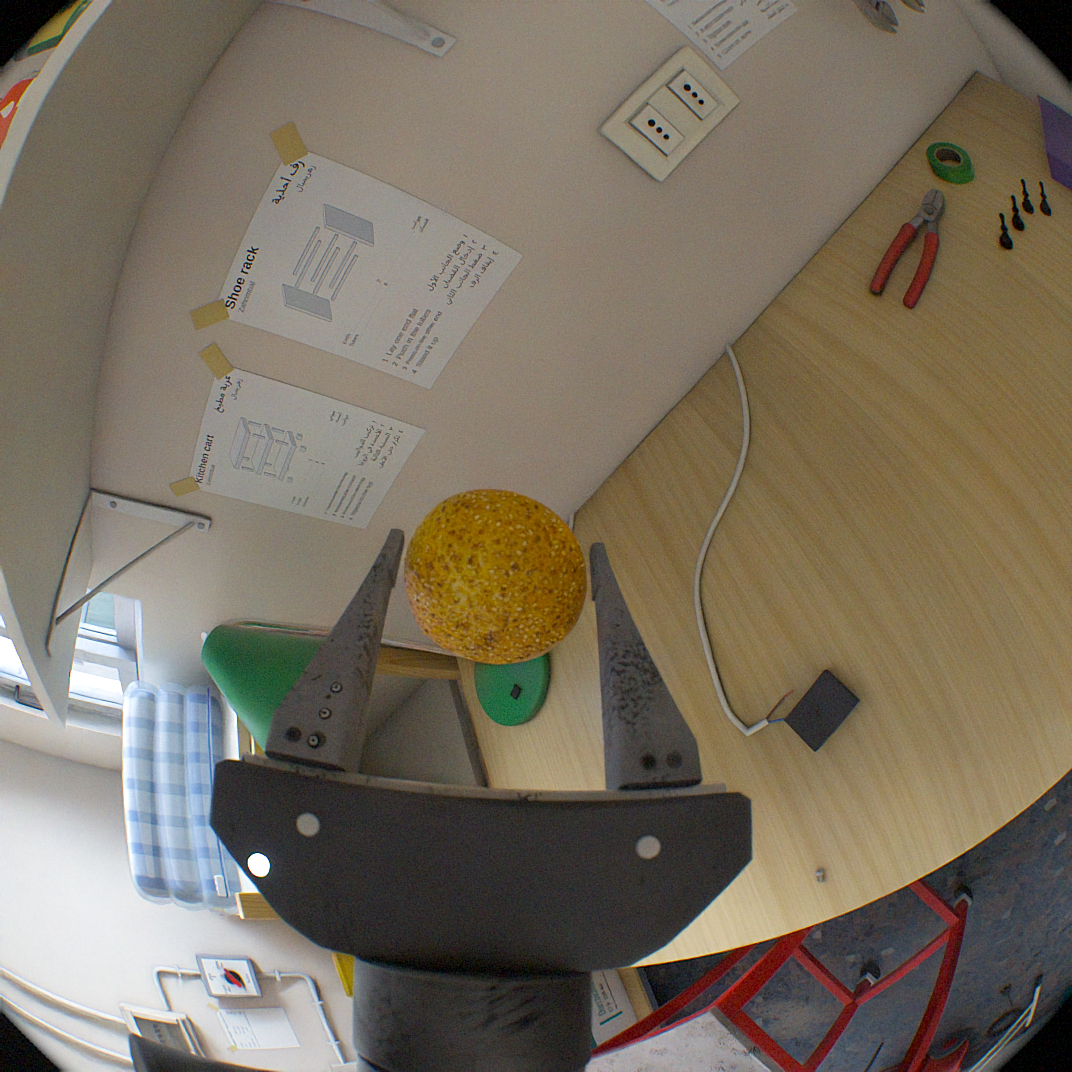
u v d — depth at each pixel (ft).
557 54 0.723
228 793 0.314
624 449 1.871
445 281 1.167
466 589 0.552
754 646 1.343
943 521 0.951
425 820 0.328
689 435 1.681
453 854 0.311
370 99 0.720
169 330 0.964
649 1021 1.585
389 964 0.233
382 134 0.805
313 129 0.733
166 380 1.064
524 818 0.337
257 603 1.898
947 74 0.534
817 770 1.086
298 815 0.313
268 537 1.648
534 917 0.280
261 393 1.226
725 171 1.060
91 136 0.257
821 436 1.284
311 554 1.788
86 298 0.618
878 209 1.109
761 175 1.078
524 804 0.348
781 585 1.316
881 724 0.981
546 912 0.284
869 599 1.094
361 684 0.445
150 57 0.224
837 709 1.062
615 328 1.435
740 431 1.518
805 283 1.363
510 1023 0.196
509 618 0.569
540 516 0.573
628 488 1.862
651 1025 1.557
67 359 0.645
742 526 1.457
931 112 0.762
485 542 0.545
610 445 1.833
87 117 0.205
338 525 1.722
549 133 0.906
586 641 1.870
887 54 0.586
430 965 0.248
